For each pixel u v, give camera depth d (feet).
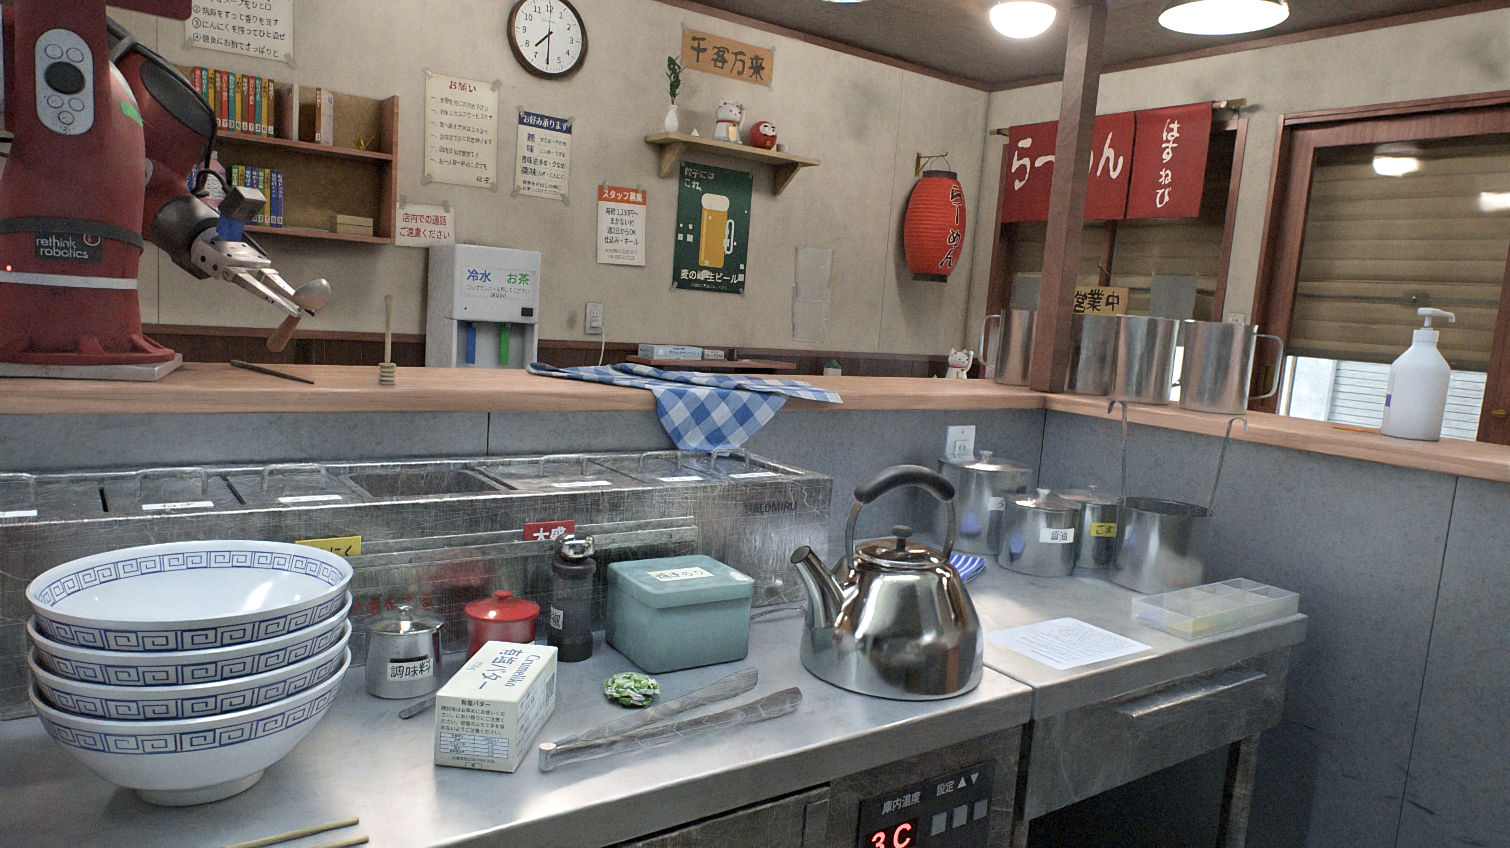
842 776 2.948
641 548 3.721
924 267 15.115
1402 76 11.350
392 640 2.924
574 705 3.006
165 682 2.076
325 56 10.470
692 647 3.352
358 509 3.091
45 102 3.402
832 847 3.011
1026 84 15.666
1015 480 5.269
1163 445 5.640
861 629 3.259
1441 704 4.531
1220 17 7.312
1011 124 15.947
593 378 4.689
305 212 10.558
